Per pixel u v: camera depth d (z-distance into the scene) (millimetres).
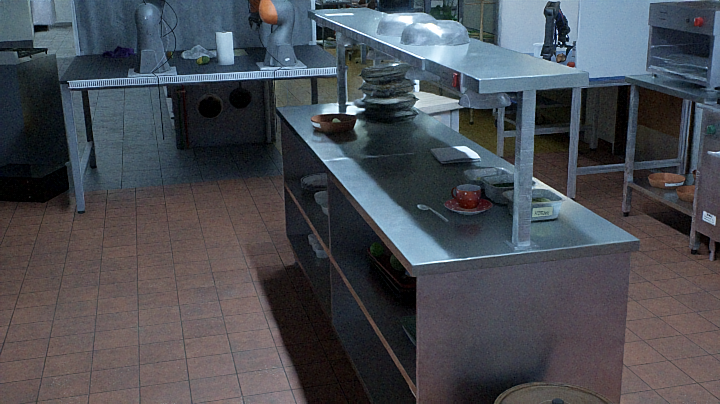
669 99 6385
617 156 7061
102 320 4237
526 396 2482
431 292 2446
